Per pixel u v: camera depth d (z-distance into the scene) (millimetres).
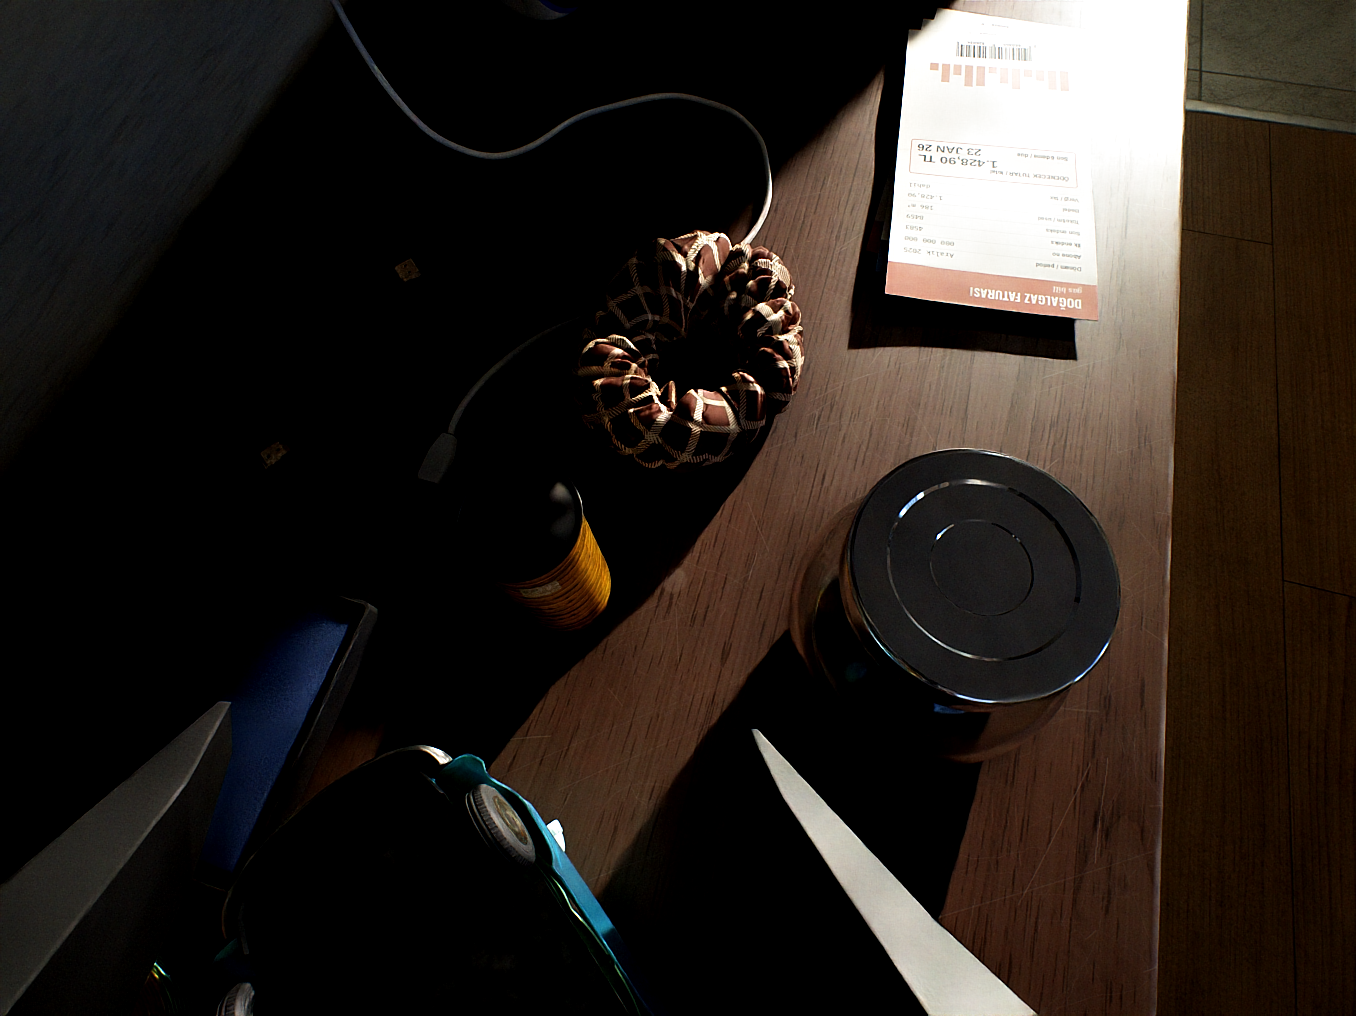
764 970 250
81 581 320
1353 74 1444
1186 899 895
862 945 89
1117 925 250
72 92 348
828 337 354
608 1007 182
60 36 337
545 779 279
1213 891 897
